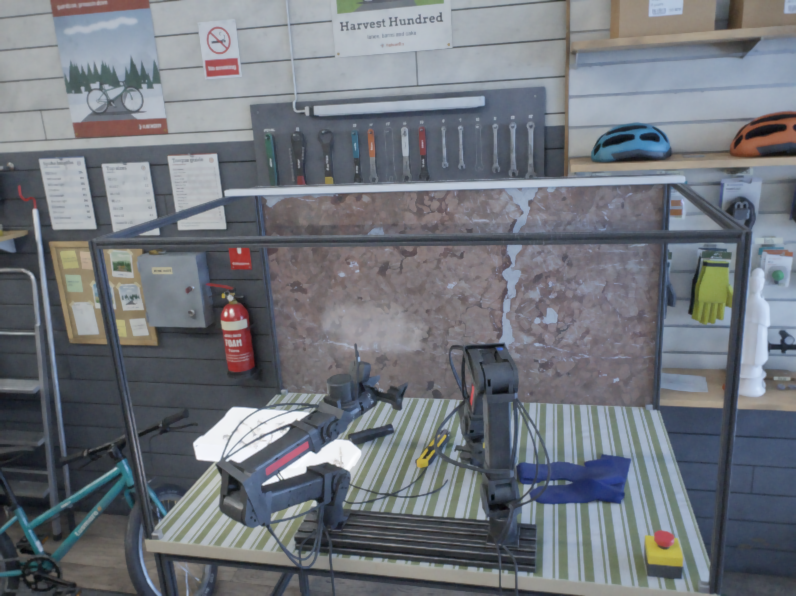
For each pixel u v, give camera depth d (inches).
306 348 92.35
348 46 92.84
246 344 106.13
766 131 78.00
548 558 58.20
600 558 57.81
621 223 78.65
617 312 81.74
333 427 58.62
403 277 86.36
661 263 78.22
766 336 83.53
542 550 59.26
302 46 94.34
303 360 92.99
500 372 54.96
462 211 82.27
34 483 120.57
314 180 98.78
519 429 80.80
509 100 89.60
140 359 115.71
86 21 100.18
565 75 87.15
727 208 85.48
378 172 96.33
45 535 104.75
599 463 71.56
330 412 59.60
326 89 95.32
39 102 105.87
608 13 84.09
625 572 55.97
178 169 103.51
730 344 47.30
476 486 69.56
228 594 104.59
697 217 88.66
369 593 103.00
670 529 61.03
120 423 120.68
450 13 88.74
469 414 64.77
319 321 90.75
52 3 100.57
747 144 78.24
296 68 95.40
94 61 101.70
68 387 120.95
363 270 87.27
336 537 60.16
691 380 90.23
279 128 97.69
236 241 53.04
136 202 106.73
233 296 104.75
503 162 92.08
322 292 89.42
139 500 62.86
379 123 94.29
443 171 94.24
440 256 84.51
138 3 97.65
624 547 59.01
